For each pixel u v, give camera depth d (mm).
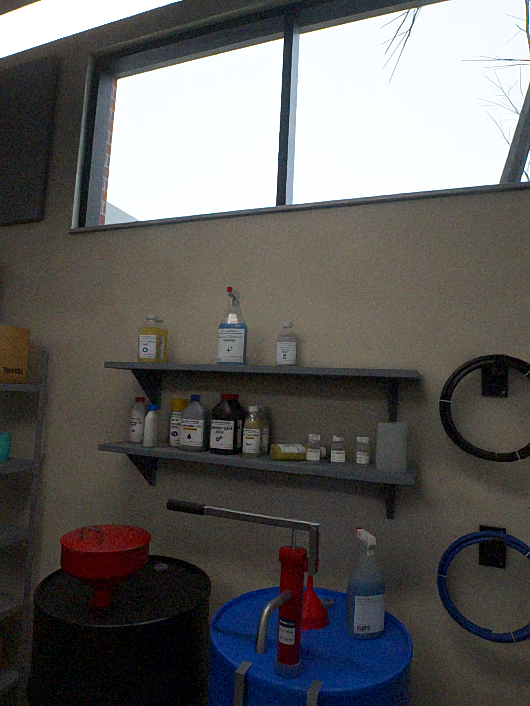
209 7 2138
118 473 2063
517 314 1548
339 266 1789
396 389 1662
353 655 1225
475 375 1577
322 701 1045
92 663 1274
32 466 2122
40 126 2395
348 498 1691
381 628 1325
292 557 1135
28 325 2350
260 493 1814
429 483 1596
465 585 1524
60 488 2174
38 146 2384
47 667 1315
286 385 1819
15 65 2521
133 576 1672
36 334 2324
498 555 1375
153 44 2296
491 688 1464
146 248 2128
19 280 2405
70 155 2362
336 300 1780
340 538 1687
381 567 1625
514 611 1464
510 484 1506
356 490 1683
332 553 1692
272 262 1892
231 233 1974
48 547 2167
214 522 1873
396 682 1125
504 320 1561
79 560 1341
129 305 2131
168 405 2004
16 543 2241
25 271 2396
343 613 1464
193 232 2044
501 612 1477
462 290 1619
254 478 1829
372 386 1699
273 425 1822
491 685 1465
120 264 2173
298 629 1133
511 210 1585
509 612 1469
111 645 1281
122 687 1279
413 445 1628
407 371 1430
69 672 1281
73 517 2130
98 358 2166
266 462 1574
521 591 1463
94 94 2406
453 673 1509
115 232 2203
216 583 1844
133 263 2146
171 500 1304
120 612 1398
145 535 1496
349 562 1667
